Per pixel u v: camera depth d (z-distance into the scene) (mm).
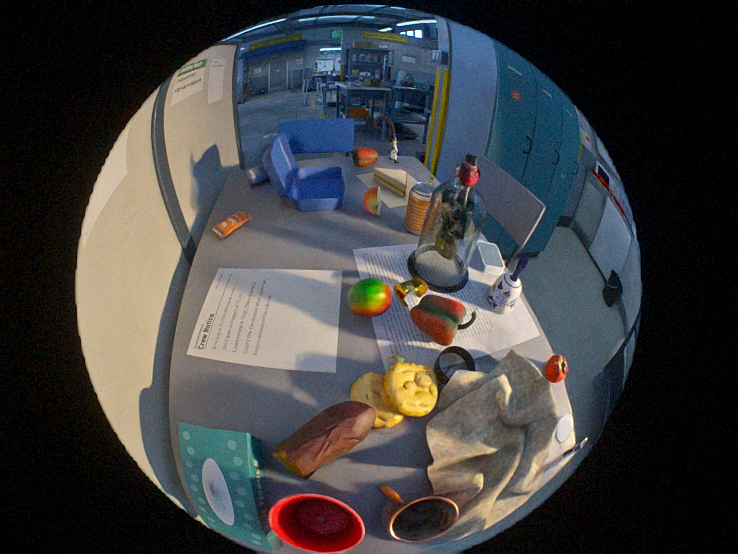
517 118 827
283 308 471
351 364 409
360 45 3175
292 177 713
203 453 235
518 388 359
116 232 275
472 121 1010
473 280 535
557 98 591
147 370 351
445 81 1041
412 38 3174
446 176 1426
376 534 217
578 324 1320
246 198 725
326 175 793
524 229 796
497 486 225
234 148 1104
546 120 796
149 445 236
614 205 1183
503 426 327
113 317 261
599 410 804
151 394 337
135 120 173
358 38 3180
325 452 267
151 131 307
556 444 278
